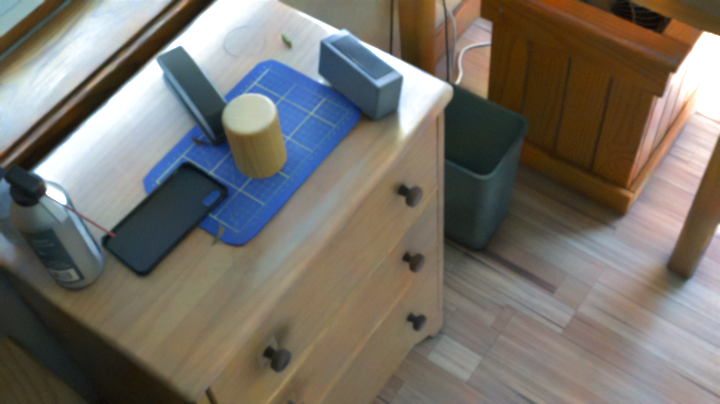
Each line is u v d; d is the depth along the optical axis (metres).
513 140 1.856
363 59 1.213
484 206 1.818
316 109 1.251
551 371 1.817
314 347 1.317
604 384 1.795
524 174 2.082
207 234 1.155
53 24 1.347
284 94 1.270
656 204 2.015
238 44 1.333
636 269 1.930
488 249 1.979
